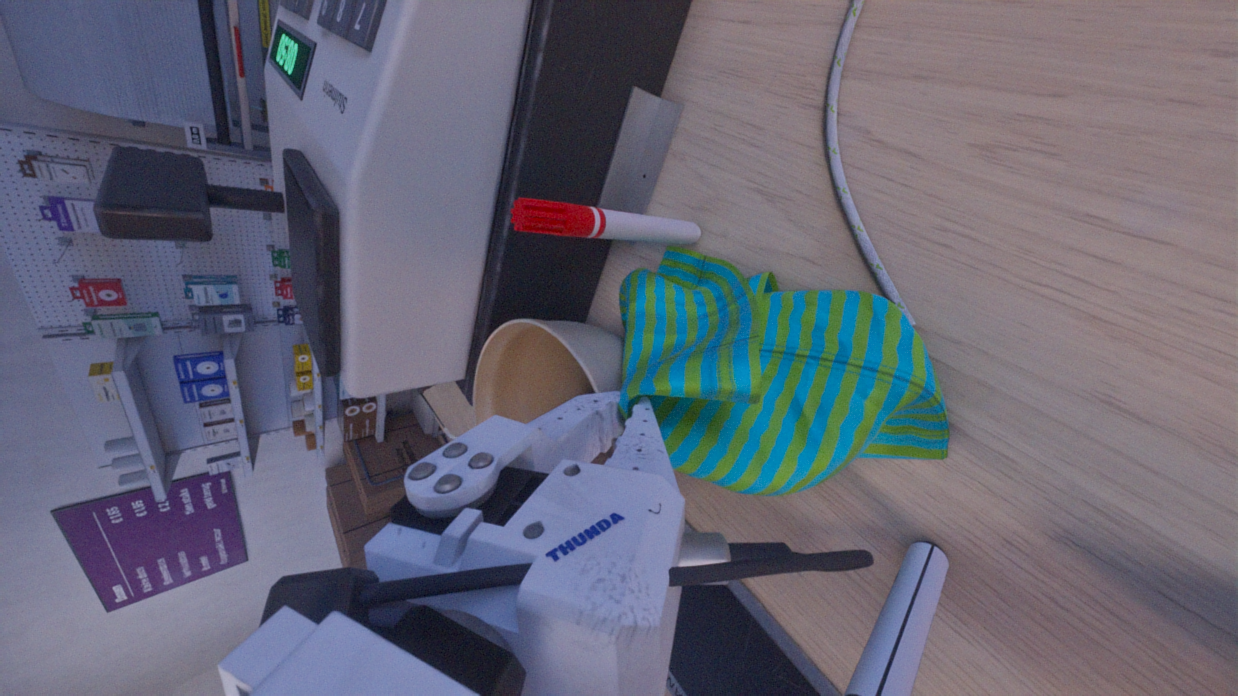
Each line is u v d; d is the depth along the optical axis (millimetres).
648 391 150
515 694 66
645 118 275
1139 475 145
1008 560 174
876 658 134
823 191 210
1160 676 147
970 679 188
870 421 171
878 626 148
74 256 1727
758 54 226
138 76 1322
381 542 88
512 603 74
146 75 1335
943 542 190
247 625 3636
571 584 71
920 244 183
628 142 277
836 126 201
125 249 1809
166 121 1418
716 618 289
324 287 238
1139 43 135
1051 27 148
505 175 253
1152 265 138
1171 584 143
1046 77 151
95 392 1811
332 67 241
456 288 273
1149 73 134
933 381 171
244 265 2110
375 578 74
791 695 252
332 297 244
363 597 69
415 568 82
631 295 248
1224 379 131
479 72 210
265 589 3530
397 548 87
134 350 1908
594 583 71
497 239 267
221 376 2126
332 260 233
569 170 263
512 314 302
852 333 188
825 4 200
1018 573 172
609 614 65
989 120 163
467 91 212
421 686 51
